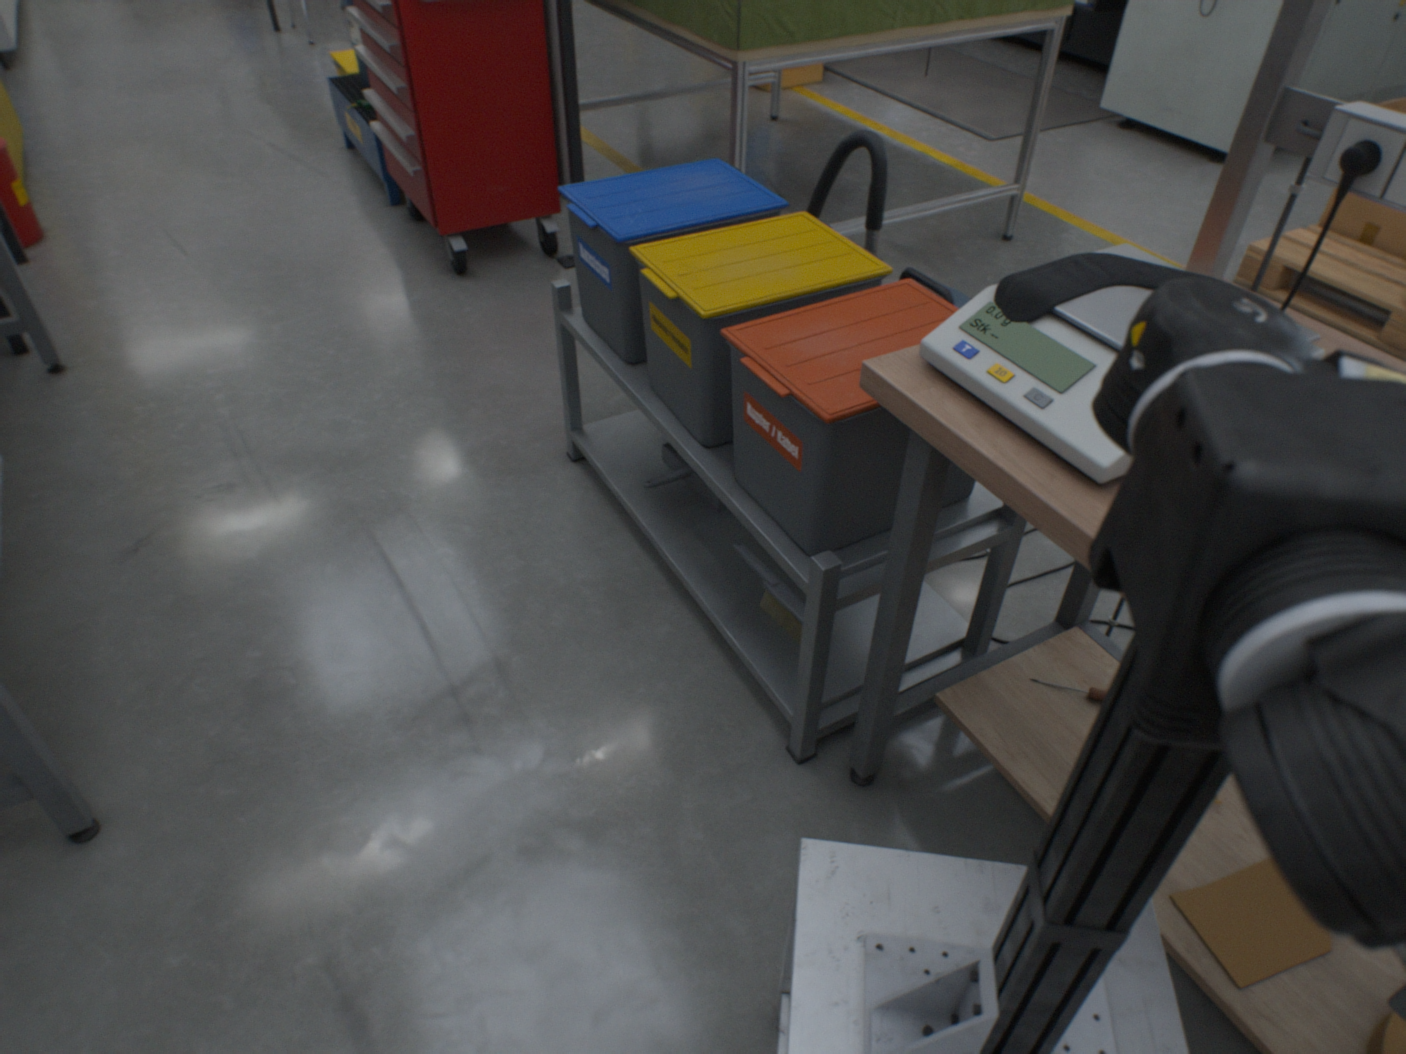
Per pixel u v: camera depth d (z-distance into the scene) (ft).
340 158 13.768
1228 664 1.362
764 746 5.899
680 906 5.089
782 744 5.912
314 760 5.773
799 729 5.632
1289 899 4.455
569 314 7.179
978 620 5.991
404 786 5.641
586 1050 4.528
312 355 9.468
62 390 8.915
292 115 15.250
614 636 6.595
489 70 9.737
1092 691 5.340
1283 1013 4.068
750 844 5.378
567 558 7.207
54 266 10.934
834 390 4.565
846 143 6.782
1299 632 1.281
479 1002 4.692
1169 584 1.512
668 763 5.792
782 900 5.123
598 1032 4.591
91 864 5.228
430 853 5.308
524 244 11.563
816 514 4.881
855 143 6.735
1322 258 10.450
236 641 6.511
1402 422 1.435
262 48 18.368
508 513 7.610
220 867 5.225
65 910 5.023
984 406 3.634
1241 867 4.593
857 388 4.582
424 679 6.275
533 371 9.289
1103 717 2.040
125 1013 4.627
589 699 6.165
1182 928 4.354
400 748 5.850
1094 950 2.406
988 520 5.468
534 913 5.048
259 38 18.948
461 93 9.732
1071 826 2.181
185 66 17.344
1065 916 2.330
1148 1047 3.114
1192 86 13.850
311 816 5.477
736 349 4.934
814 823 5.487
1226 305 1.848
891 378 3.782
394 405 8.793
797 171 13.606
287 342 9.660
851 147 6.781
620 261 6.076
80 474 7.927
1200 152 14.475
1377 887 1.108
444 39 9.359
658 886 5.176
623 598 6.884
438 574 7.052
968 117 15.558
